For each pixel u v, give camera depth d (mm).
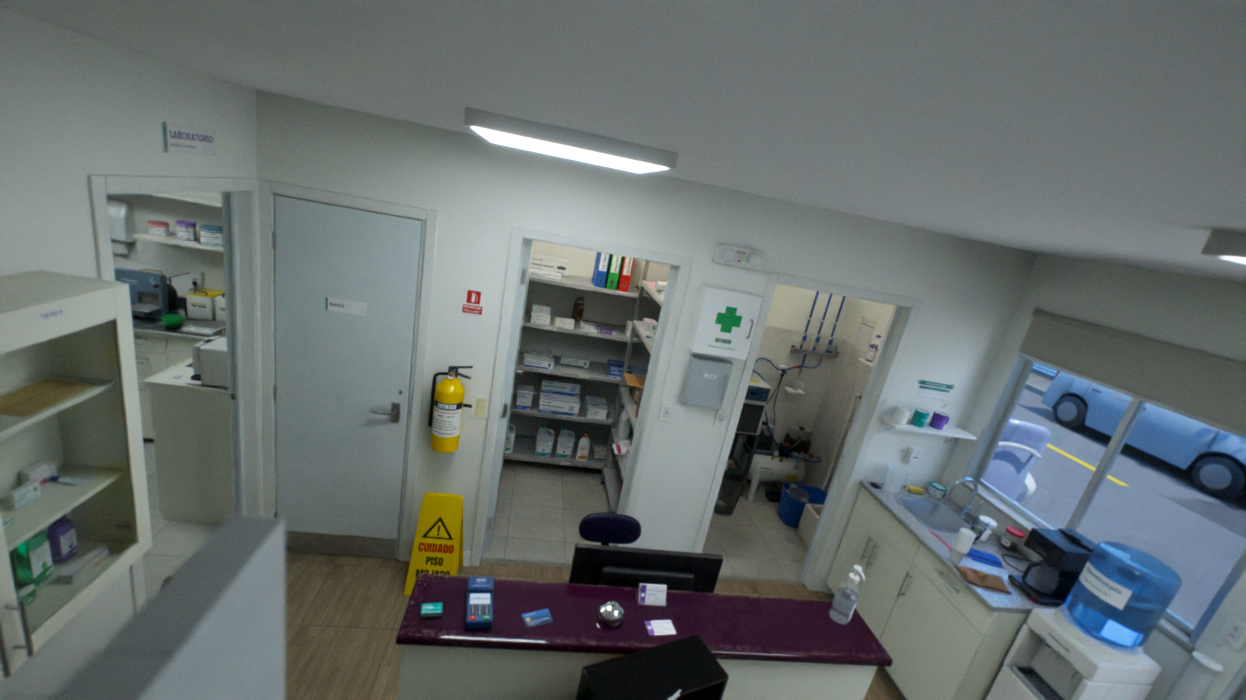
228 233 2455
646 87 732
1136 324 2511
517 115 1361
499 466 3223
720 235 2802
